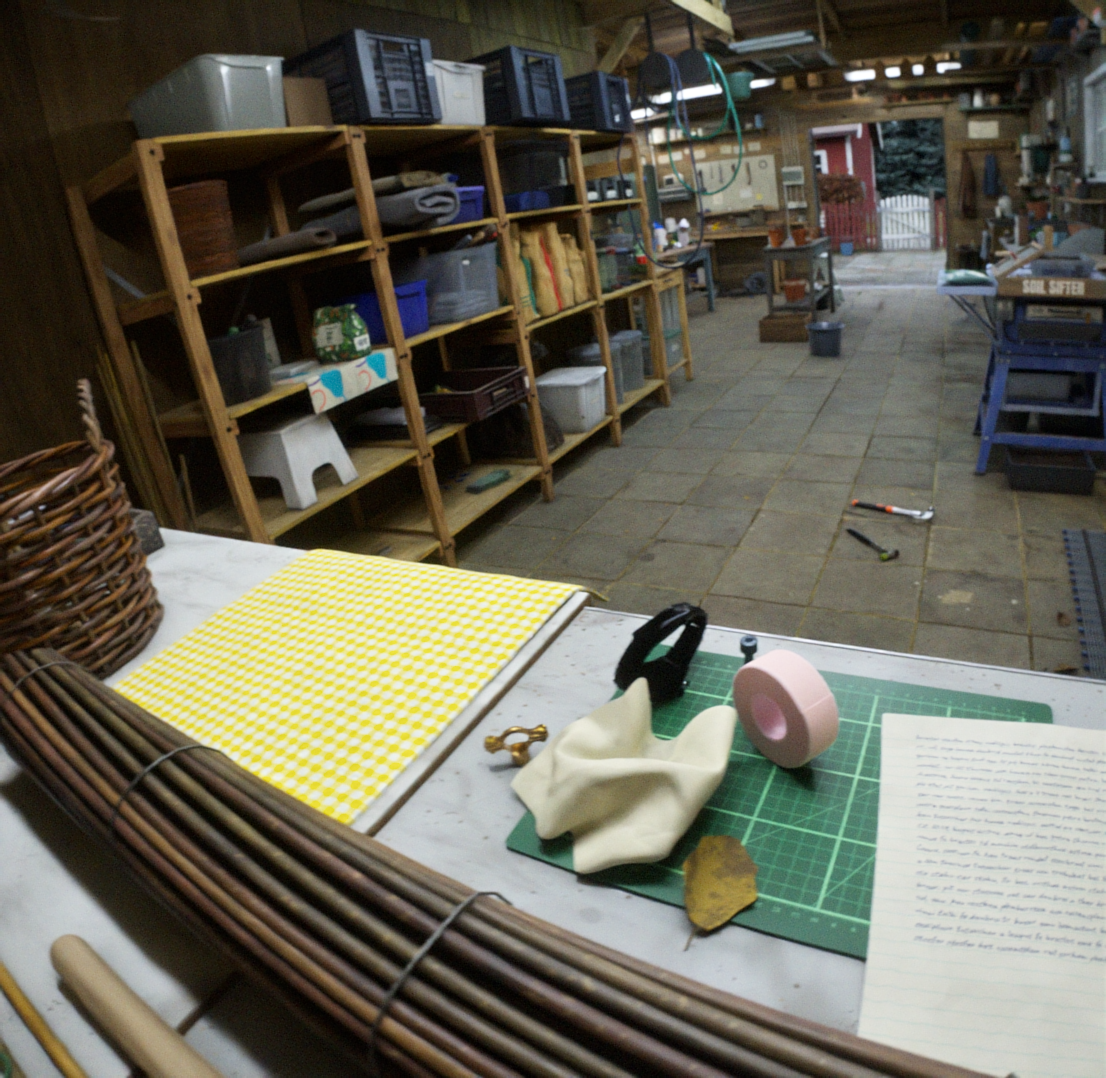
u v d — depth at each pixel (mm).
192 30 2018
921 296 7295
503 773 456
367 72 2001
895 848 338
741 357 5514
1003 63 4496
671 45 5583
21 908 376
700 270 9002
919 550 2404
